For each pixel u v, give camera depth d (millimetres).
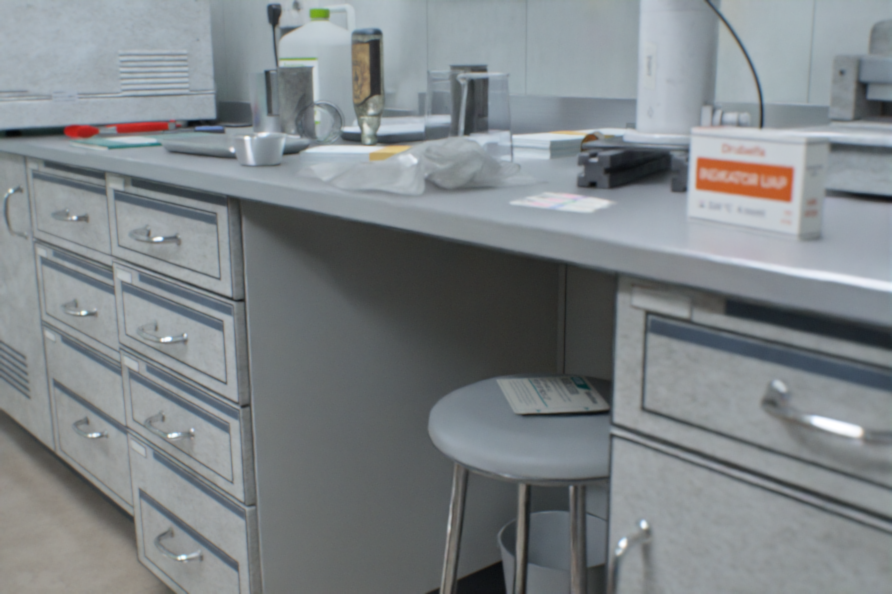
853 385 720
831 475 745
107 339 2037
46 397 2411
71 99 2374
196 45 2555
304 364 1530
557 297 1875
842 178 1050
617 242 831
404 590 1749
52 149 2029
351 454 1620
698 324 817
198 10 2542
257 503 1521
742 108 1550
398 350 1646
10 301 2518
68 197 2085
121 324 1779
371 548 1682
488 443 1225
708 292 805
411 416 1690
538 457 1192
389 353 1635
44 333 2347
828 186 1063
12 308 2514
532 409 1277
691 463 844
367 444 1638
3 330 2607
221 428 1530
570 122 1827
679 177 1110
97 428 2166
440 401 1383
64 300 2202
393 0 2208
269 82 1884
